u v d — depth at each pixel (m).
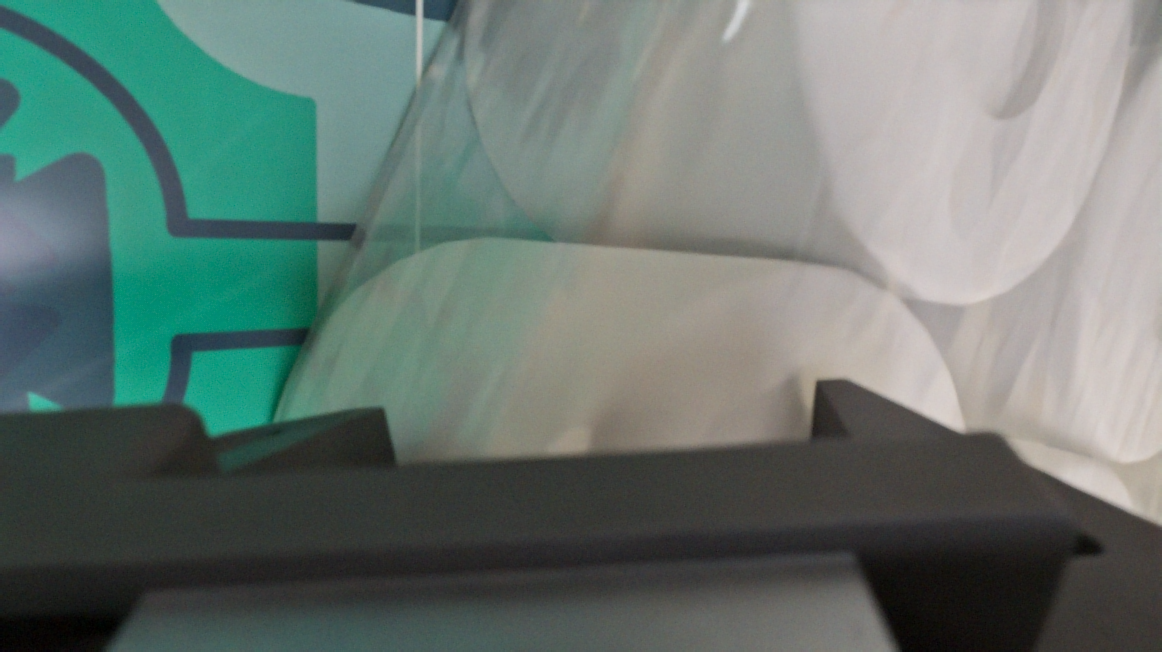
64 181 0.132
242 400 0.154
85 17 0.131
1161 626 0.059
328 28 0.155
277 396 0.158
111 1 0.133
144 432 0.051
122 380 0.141
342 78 0.157
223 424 0.153
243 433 0.082
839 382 0.096
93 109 0.133
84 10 0.131
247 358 0.154
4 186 0.127
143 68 0.137
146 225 0.140
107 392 0.140
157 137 0.139
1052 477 0.076
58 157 0.131
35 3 0.127
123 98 0.136
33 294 0.132
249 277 0.152
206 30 0.142
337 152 0.159
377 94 0.162
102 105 0.134
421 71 0.167
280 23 0.149
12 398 0.132
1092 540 0.068
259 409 0.156
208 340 0.149
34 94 0.128
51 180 0.131
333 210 0.160
